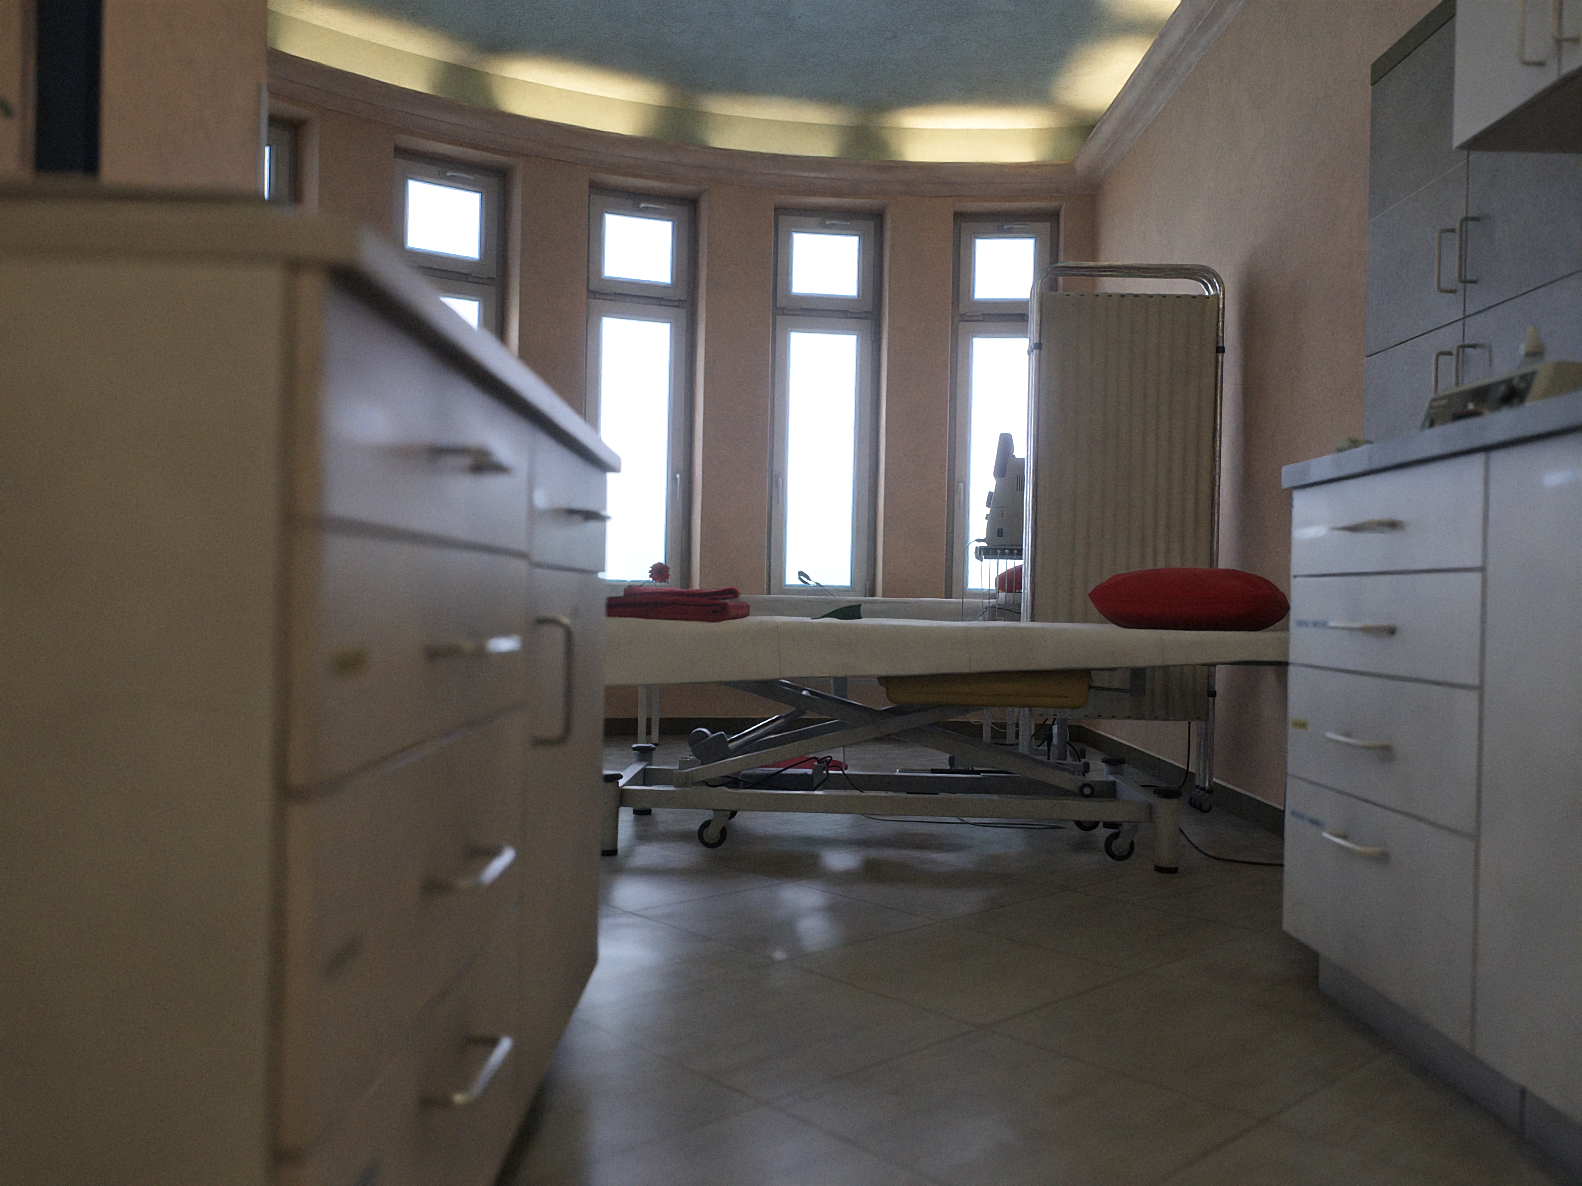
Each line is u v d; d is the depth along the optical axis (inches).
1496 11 81.05
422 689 35.89
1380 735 72.95
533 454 51.37
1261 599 121.77
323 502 27.73
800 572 244.53
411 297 31.27
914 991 83.74
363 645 30.60
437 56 212.52
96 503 27.44
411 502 34.40
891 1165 57.91
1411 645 69.64
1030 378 160.63
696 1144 59.66
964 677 123.70
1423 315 110.91
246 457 27.45
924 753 214.12
